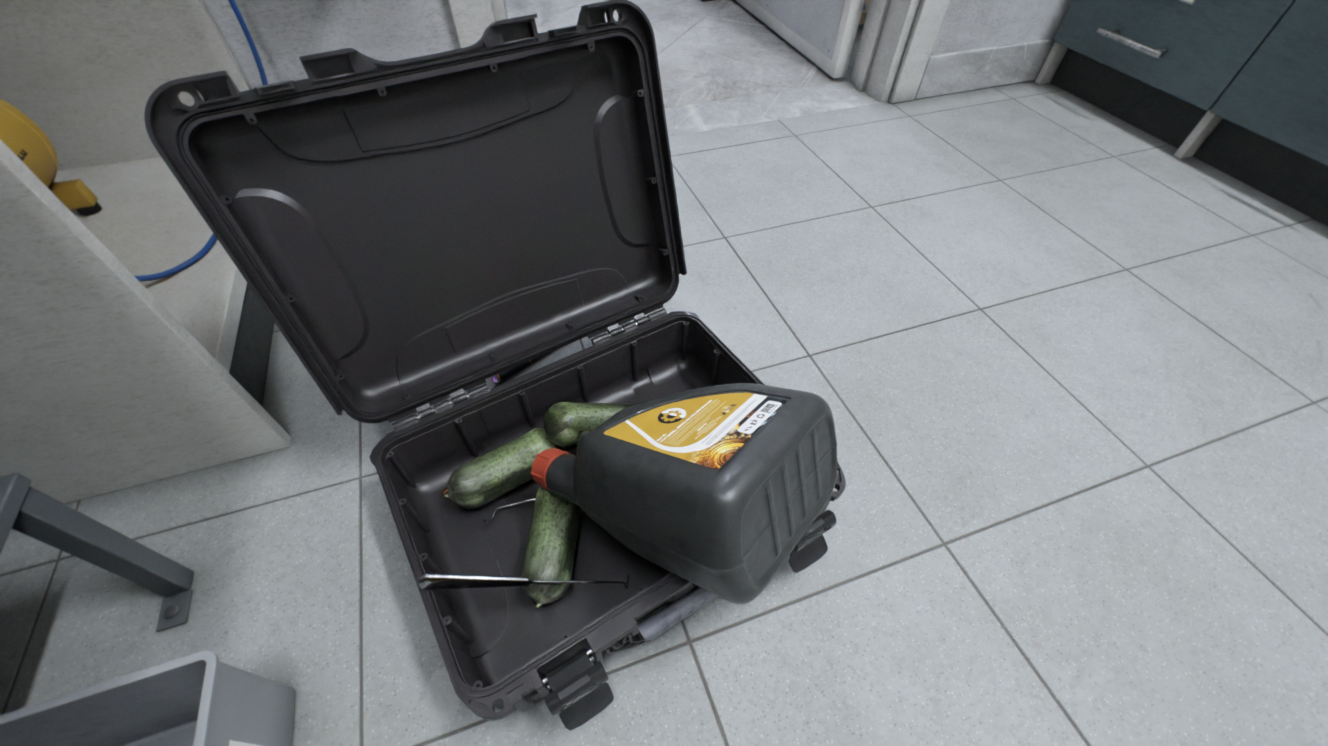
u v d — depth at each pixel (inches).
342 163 20.21
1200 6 43.35
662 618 21.17
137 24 31.35
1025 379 31.19
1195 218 41.87
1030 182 44.98
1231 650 22.02
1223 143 45.82
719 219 41.10
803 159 47.02
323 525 25.04
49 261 17.87
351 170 20.46
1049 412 29.68
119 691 16.48
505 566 23.66
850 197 43.25
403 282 23.25
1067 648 22.00
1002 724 20.29
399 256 22.69
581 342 32.75
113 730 18.29
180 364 22.22
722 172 45.49
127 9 30.76
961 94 55.89
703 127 50.58
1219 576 23.96
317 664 21.34
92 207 31.83
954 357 32.23
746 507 15.95
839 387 30.66
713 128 50.48
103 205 32.66
